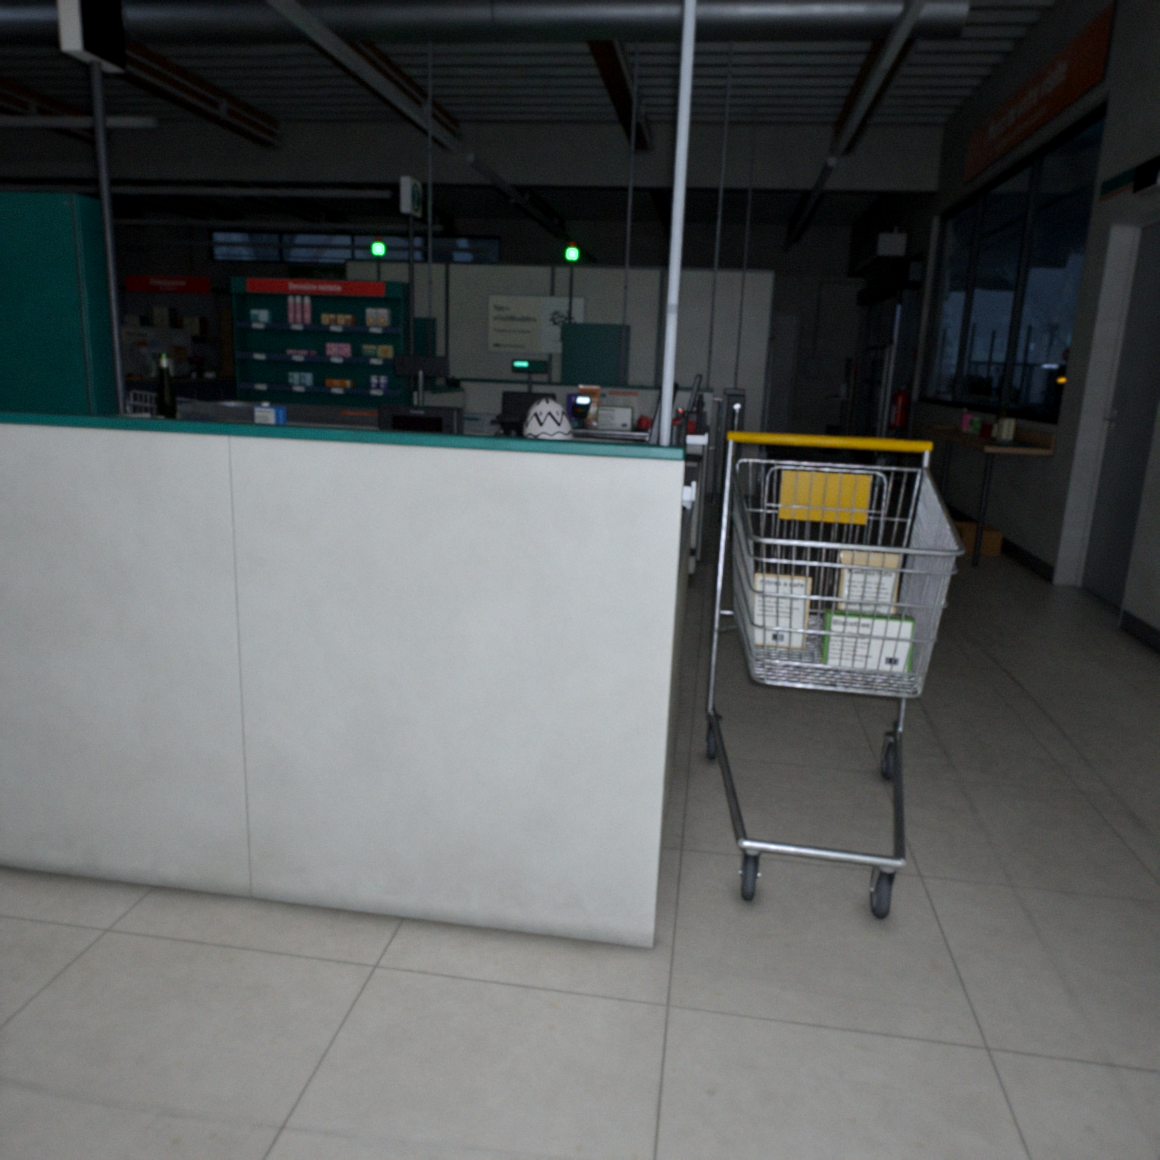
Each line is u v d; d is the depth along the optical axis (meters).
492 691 1.876
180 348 10.028
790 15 5.257
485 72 8.483
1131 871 2.346
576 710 1.859
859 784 2.778
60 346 2.862
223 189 10.845
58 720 2.045
